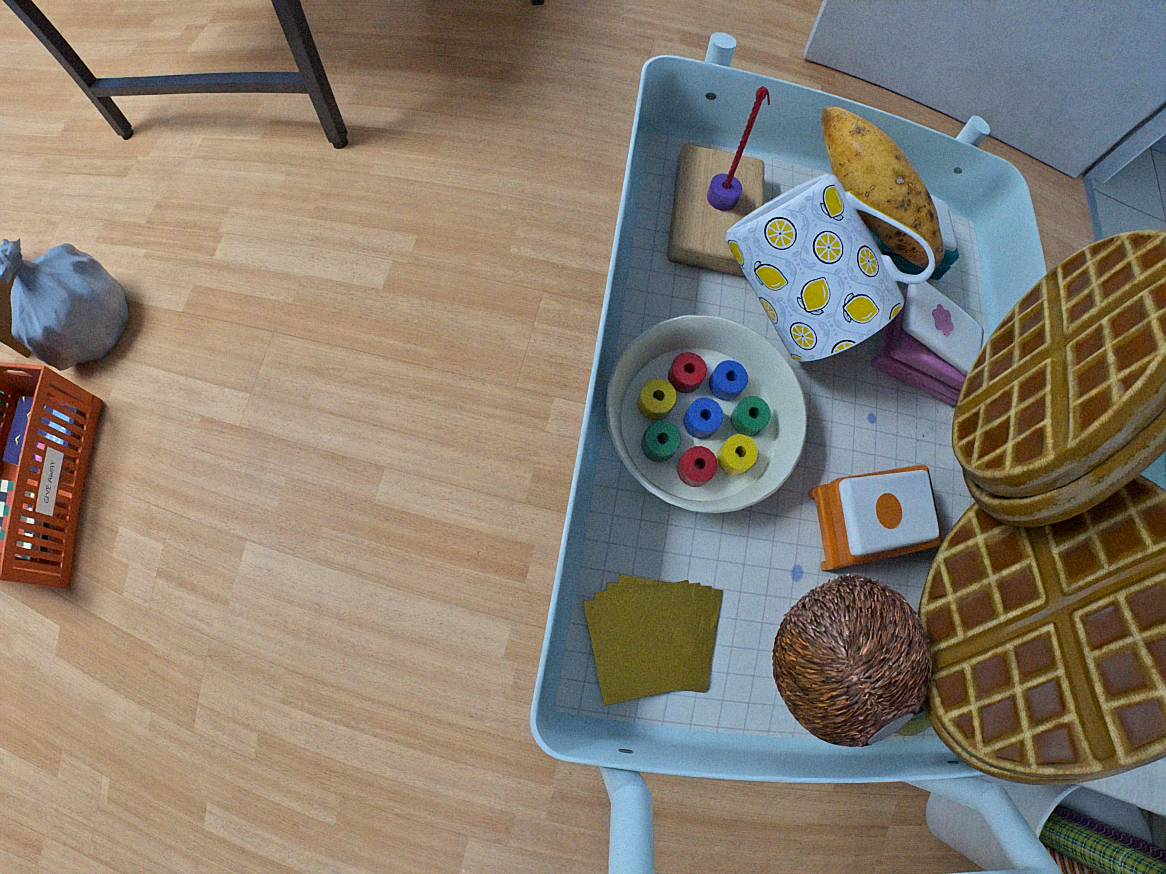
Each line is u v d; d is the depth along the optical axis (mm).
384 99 1320
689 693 349
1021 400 278
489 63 1349
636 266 416
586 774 980
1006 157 1340
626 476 381
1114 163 1265
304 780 963
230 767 961
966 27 1075
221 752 967
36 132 1341
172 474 1096
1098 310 244
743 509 376
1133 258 233
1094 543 253
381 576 1059
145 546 1059
